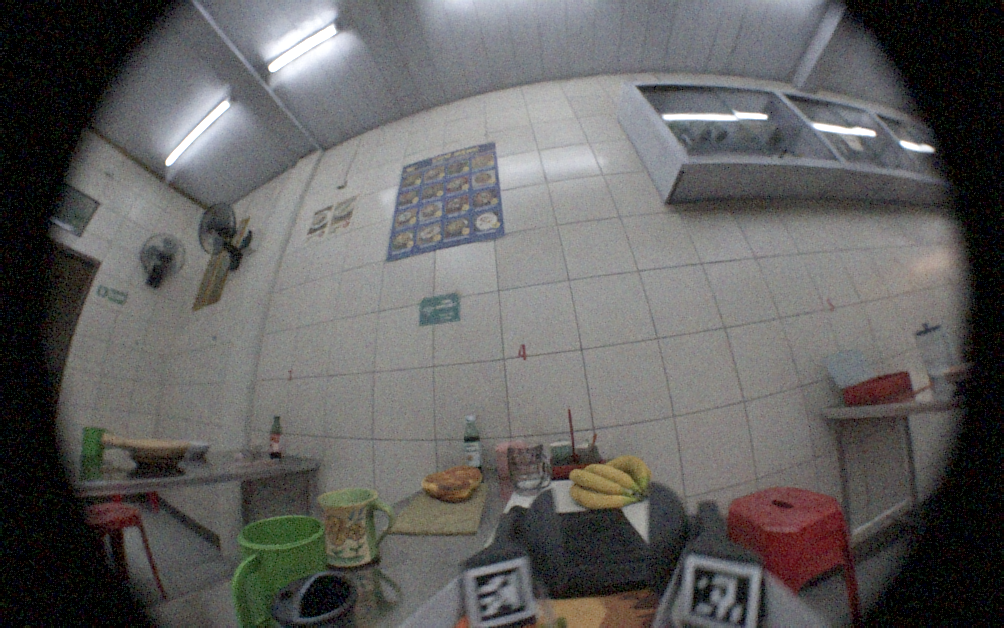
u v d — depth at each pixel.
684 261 0.981
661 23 1.119
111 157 0.934
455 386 1.000
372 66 1.344
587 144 1.294
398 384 1.047
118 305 1.173
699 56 1.288
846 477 0.525
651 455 0.790
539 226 1.163
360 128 1.798
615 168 1.202
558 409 0.903
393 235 1.321
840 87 1.101
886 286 0.709
